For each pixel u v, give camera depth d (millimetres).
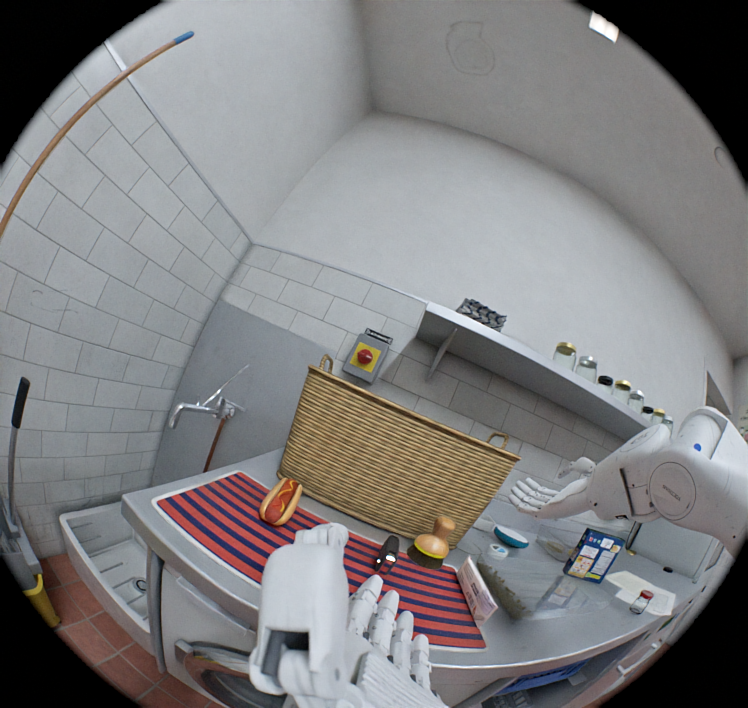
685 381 698
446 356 835
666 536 373
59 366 338
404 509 440
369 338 798
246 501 326
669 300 788
